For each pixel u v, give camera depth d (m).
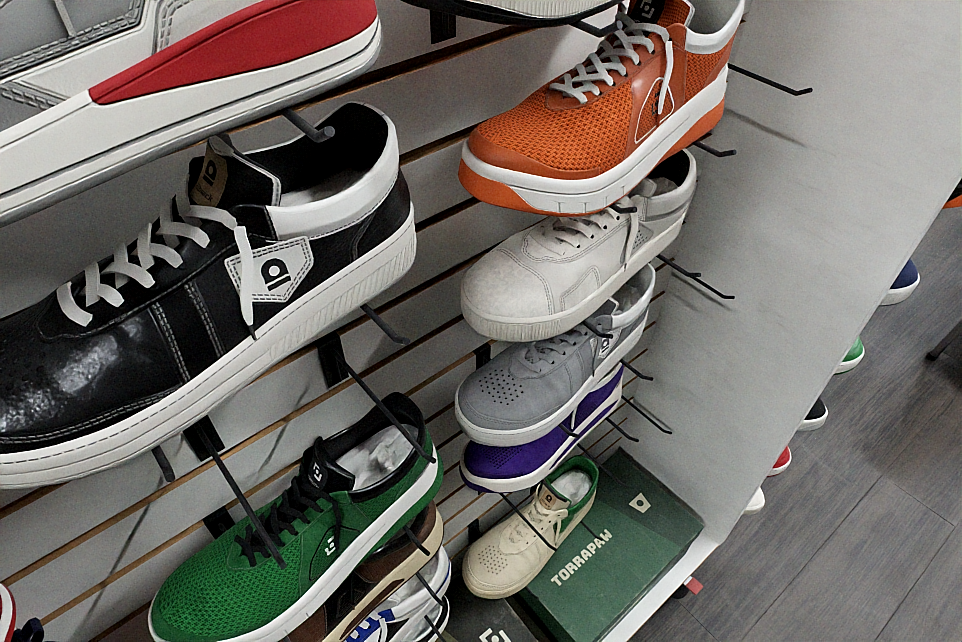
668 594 1.241
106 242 0.400
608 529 1.198
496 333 0.579
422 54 0.477
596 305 0.617
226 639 0.520
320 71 0.292
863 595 1.384
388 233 0.398
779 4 0.718
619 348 0.749
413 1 0.336
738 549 1.456
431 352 0.714
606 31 0.355
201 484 0.586
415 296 0.638
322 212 0.345
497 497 1.112
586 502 1.064
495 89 0.548
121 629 0.630
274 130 0.432
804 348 0.913
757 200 0.859
